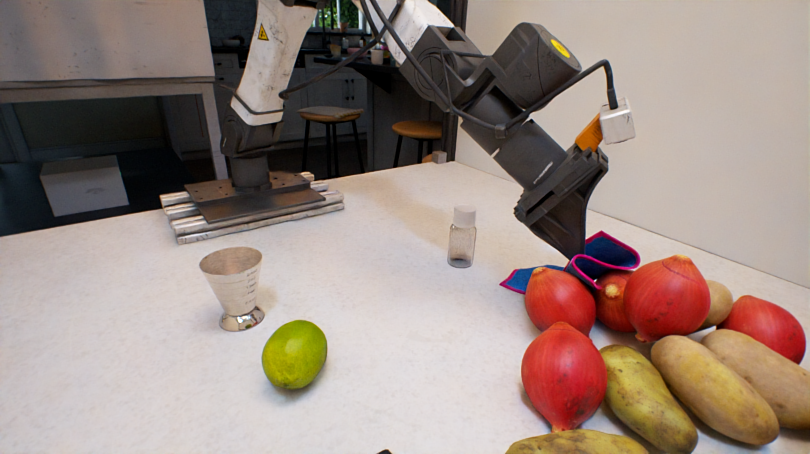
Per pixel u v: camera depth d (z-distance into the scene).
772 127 0.552
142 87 1.554
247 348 0.420
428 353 0.422
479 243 0.655
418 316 0.478
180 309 0.475
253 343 0.427
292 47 0.566
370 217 0.736
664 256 0.634
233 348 0.419
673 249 0.657
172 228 0.665
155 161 2.747
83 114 3.476
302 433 0.332
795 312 0.507
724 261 0.625
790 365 0.347
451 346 0.432
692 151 0.638
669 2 0.616
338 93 4.094
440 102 0.419
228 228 0.652
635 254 0.435
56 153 3.458
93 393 0.361
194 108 3.417
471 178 0.964
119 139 3.690
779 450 0.329
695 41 0.601
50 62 1.356
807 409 0.327
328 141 2.199
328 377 0.388
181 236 0.618
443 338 0.444
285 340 0.352
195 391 0.367
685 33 0.608
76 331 0.434
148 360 0.400
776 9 0.521
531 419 0.351
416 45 0.419
